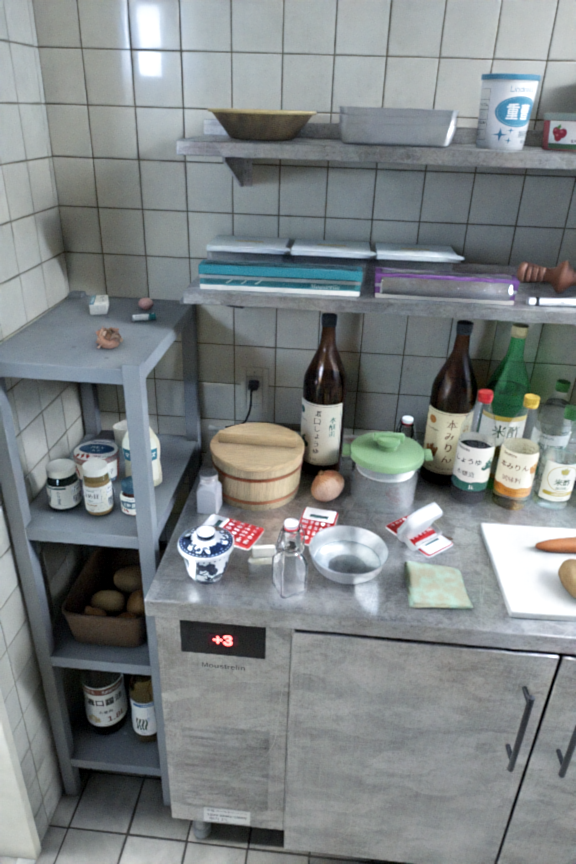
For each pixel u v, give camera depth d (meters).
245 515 1.397
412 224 1.381
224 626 1.223
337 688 1.207
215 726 1.359
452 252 1.302
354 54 1.247
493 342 1.485
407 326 1.487
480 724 1.215
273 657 1.250
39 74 1.305
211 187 1.385
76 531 1.284
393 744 1.264
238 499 1.406
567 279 1.264
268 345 1.539
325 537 1.269
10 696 1.365
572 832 1.337
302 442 1.458
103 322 1.335
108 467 1.417
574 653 1.114
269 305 1.235
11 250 1.243
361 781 1.326
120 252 1.469
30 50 1.263
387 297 1.229
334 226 1.398
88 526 1.300
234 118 1.132
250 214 1.405
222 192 1.388
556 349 1.477
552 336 1.464
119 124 1.345
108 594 1.563
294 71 1.269
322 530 1.261
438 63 1.242
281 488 1.404
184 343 1.519
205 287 1.250
